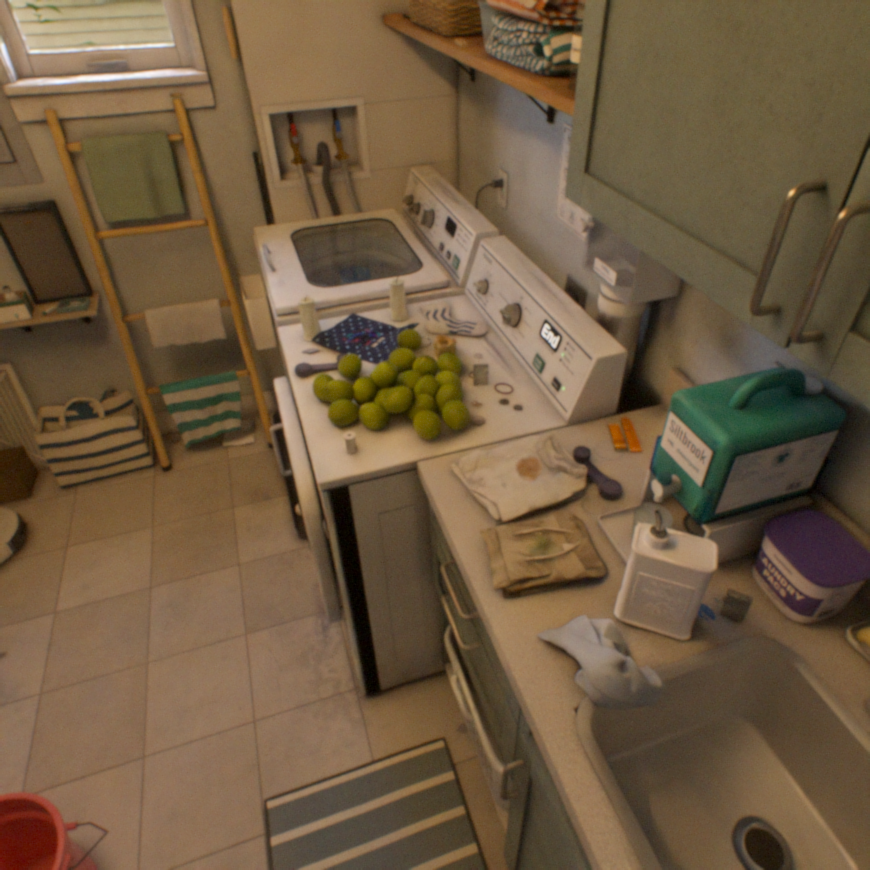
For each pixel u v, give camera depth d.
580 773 0.852
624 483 1.279
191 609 2.150
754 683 1.033
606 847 0.786
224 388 2.606
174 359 2.705
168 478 2.659
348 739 1.799
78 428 2.475
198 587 2.220
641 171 0.863
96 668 1.990
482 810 1.651
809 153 0.605
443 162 2.468
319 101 2.199
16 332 2.437
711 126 0.725
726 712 1.086
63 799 1.700
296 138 2.251
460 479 1.296
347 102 2.229
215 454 2.772
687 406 1.009
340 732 1.815
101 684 1.948
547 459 1.299
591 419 1.448
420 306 1.858
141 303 2.518
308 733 1.815
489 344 1.705
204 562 2.306
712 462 0.975
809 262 0.630
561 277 1.863
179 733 1.825
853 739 0.884
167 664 1.994
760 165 0.671
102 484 2.640
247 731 1.824
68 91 2.015
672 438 1.055
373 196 2.461
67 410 2.617
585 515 1.213
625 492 1.259
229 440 2.829
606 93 0.902
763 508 1.077
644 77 0.817
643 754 1.043
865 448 1.008
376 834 1.611
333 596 1.639
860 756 0.878
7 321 2.250
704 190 0.757
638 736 1.030
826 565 0.971
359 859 1.569
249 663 1.990
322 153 2.249
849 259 0.588
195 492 2.590
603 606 1.054
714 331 1.281
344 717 1.848
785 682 0.987
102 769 1.755
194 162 2.207
